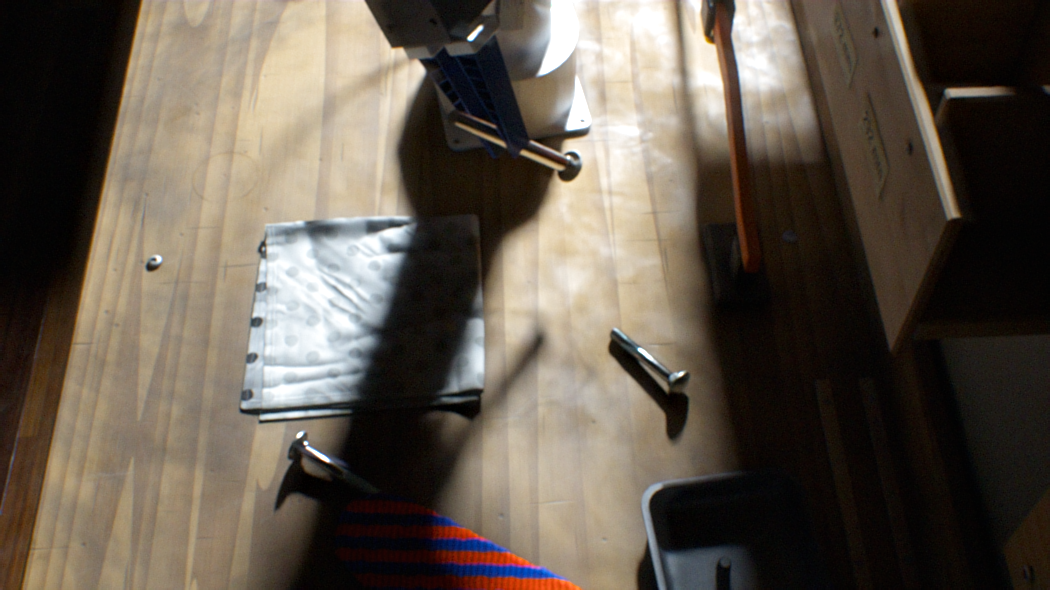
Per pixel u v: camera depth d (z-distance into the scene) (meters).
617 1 1.193
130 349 0.969
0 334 2.012
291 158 1.082
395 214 1.044
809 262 1.009
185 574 0.860
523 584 0.848
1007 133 0.609
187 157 1.084
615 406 0.934
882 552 0.863
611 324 0.977
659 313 0.982
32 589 0.855
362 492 0.887
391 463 0.908
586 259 1.014
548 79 1.041
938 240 0.586
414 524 0.875
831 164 1.064
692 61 1.144
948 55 0.681
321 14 1.188
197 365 0.960
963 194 0.648
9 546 1.796
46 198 2.177
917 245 0.617
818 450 0.910
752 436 0.917
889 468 0.896
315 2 1.198
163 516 0.886
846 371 0.949
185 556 0.868
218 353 0.966
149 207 1.052
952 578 0.805
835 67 0.754
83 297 0.999
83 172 2.211
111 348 0.970
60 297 2.053
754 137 1.089
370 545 0.866
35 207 2.166
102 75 2.352
